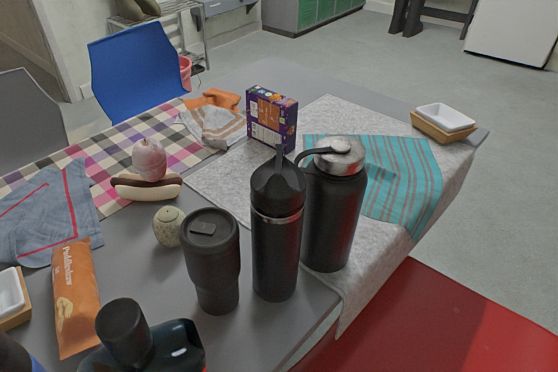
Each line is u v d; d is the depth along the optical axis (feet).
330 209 1.700
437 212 2.751
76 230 2.364
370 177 2.603
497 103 7.921
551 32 8.361
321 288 1.978
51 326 1.879
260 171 1.542
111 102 4.752
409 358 2.569
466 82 8.705
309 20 11.308
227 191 2.579
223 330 1.823
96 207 2.529
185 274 2.084
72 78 8.508
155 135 3.177
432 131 2.903
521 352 2.532
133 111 5.027
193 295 1.979
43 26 7.572
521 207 5.591
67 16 7.837
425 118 2.950
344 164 1.564
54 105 4.177
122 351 1.075
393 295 2.906
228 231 1.590
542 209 5.541
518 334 2.608
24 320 1.881
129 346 1.070
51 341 1.818
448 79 8.860
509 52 9.116
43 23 7.544
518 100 7.977
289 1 10.752
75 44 8.212
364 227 2.273
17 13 9.743
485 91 8.339
